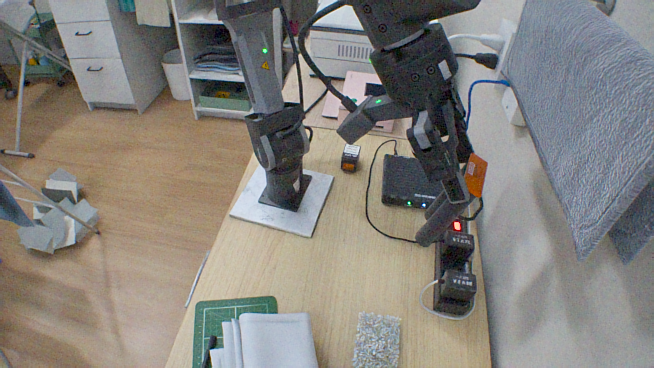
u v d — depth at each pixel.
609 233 0.243
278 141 0.609
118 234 1.517
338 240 0.668
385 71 0.319
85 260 1.412
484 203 0.721
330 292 0.594
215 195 1.701
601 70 0.217
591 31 0.236
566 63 0.264
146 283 1.362
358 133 0.388
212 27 2.068
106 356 1.143
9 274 1.323
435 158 0.316
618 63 0.202
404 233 0.683
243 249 0.647
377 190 0.759
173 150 1.915
